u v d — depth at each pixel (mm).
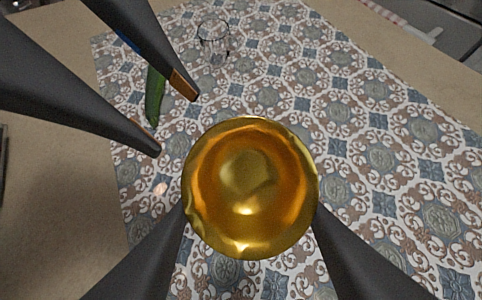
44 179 424
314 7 657
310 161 102
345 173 391
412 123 434
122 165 428
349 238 95
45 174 429
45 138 473
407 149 407
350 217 354
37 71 72
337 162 403
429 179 377
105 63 587
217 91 509
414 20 692
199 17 669
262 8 671
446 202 357
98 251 352
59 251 357
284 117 460
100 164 433
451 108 446
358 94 479
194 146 104
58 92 74
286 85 505
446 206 354
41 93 71
